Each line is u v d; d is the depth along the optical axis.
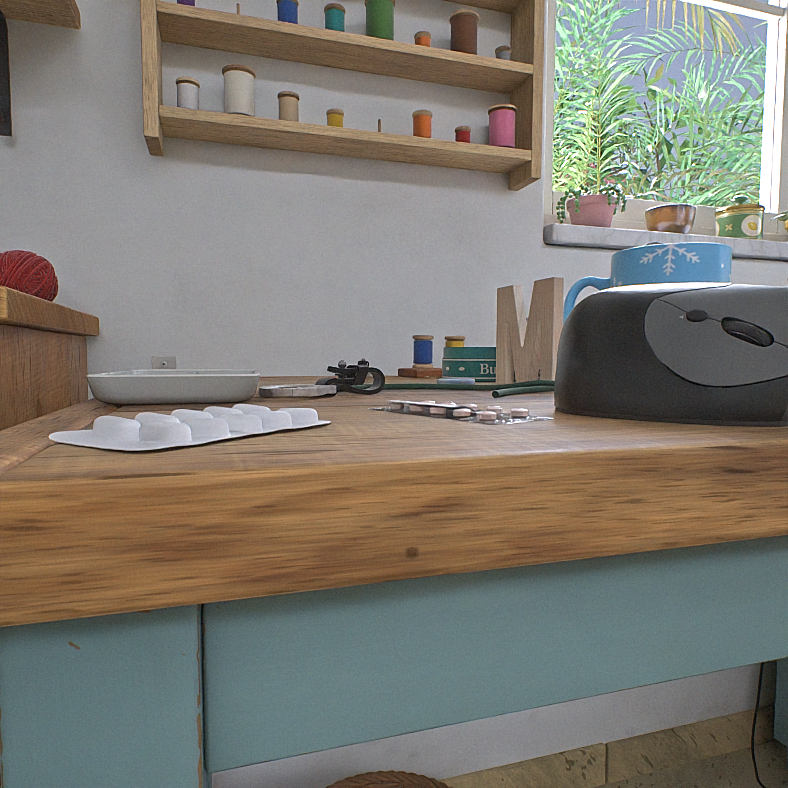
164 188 0.798
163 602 0.148
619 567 0.237
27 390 0.516
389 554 0.165
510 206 0.954
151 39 0.714
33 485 0.137
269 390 0.384
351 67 0.851
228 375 0.348
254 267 0.840
